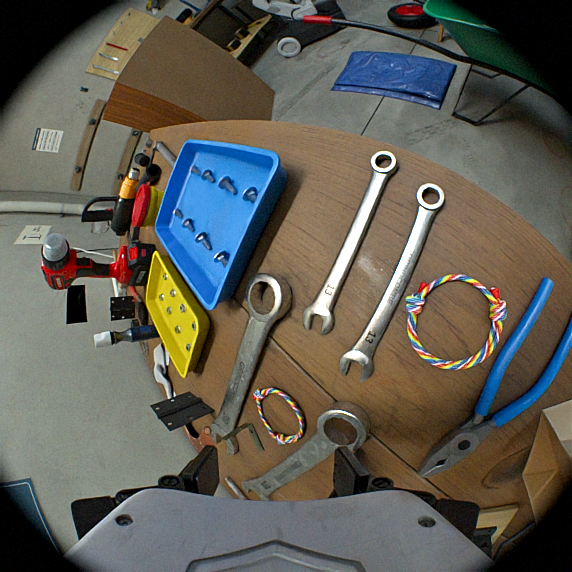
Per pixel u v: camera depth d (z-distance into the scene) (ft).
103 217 1.675
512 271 0.281
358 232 0.493
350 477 0.241
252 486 0.837
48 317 1.313
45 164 2.458
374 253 0.492
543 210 1.164
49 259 0.672
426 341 0.423
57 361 1.114
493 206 0.292
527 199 1.317
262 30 3.330
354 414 0.491
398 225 0.447
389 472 0.461
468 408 0.344
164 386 1.383
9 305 0.942
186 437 1.409
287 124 0.611
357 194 0.501
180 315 1.109
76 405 0.991
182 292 0.955
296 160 0.604
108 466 0.812
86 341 1.501
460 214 0.349
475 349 0.345
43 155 2.237
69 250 0.800
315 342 0.611
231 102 2.833
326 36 2.525
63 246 0.729
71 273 0.896
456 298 0.375
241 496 0.944
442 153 2.009
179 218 1.081
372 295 0.503
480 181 1.750
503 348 0.287
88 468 0.690
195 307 0.920
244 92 2.984
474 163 1.740
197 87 2.179
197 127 1.018
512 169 1.364
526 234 0.245
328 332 0.584
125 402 1.334
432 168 0.370
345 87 2.658
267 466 0.795
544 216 1.172
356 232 0.496
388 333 0.482
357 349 0.517
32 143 1.695
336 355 0.572
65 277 0.875
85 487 0.560
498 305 0.287
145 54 1.196
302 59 3.074
